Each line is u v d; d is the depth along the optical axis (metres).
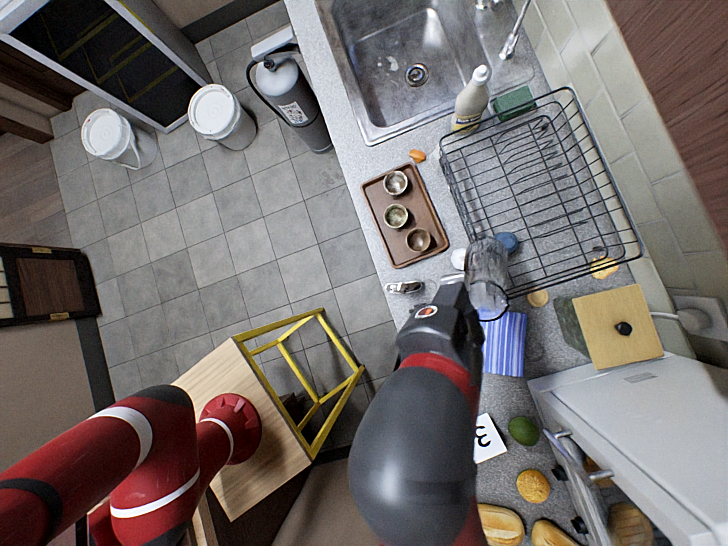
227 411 0.820
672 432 0.418
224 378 0.871
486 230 0.745
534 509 0.713
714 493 0.320
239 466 0.848
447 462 0.186
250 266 1.838
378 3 0.934
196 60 1.844
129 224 2.002
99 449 0.359
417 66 0.997
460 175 0.786
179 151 1.970
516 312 0.732
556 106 0.757
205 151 1.937
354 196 0.831
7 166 2.207
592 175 0.665
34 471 0.300
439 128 0.803
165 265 1.938
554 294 0.733
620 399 0.528
